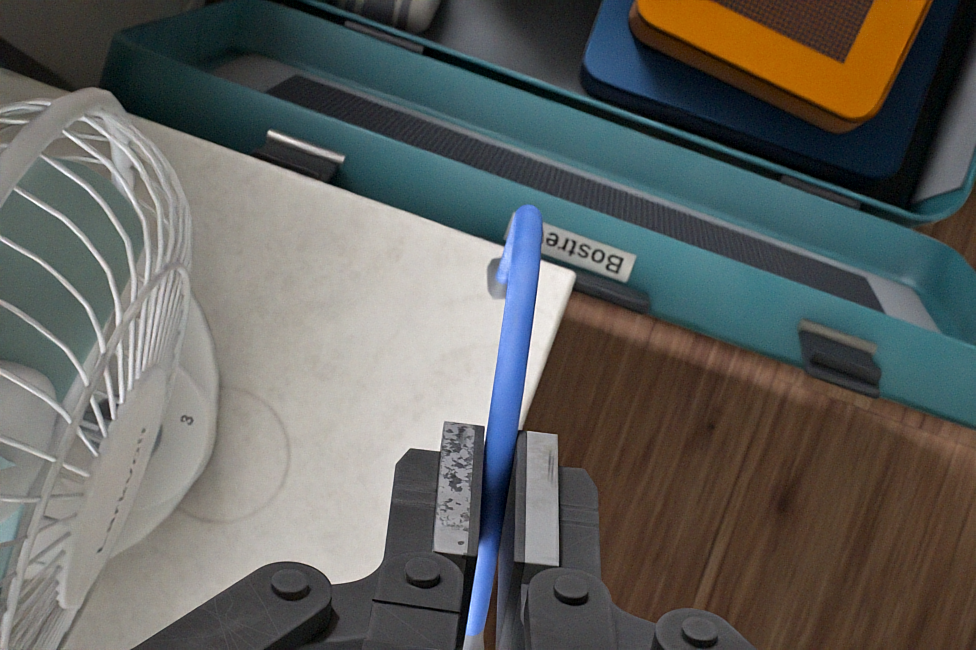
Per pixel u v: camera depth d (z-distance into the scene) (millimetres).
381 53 1307
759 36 1328
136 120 757
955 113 1435
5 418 528
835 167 1416
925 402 966
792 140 1408
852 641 1500
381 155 956
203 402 724
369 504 757
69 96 511
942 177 1399
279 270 757
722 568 1499
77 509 512
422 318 758
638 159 1312
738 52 1328
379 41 1306
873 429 1502
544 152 1315
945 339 957
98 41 1246
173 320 569
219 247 757
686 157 1309
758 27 1328
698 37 1327
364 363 757
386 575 253
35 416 538
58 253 555
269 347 757
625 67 1407
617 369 1500
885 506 1502
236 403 756
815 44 1328
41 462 549
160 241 527
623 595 1498
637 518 1499
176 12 1446
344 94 1264
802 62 1328
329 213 758
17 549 647
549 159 1298
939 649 1501
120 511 564
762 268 1168
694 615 254
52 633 550
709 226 1259
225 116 957
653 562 1498
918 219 1319
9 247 534
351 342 757
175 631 237
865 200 1318
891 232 1311
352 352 757
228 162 757
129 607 755
